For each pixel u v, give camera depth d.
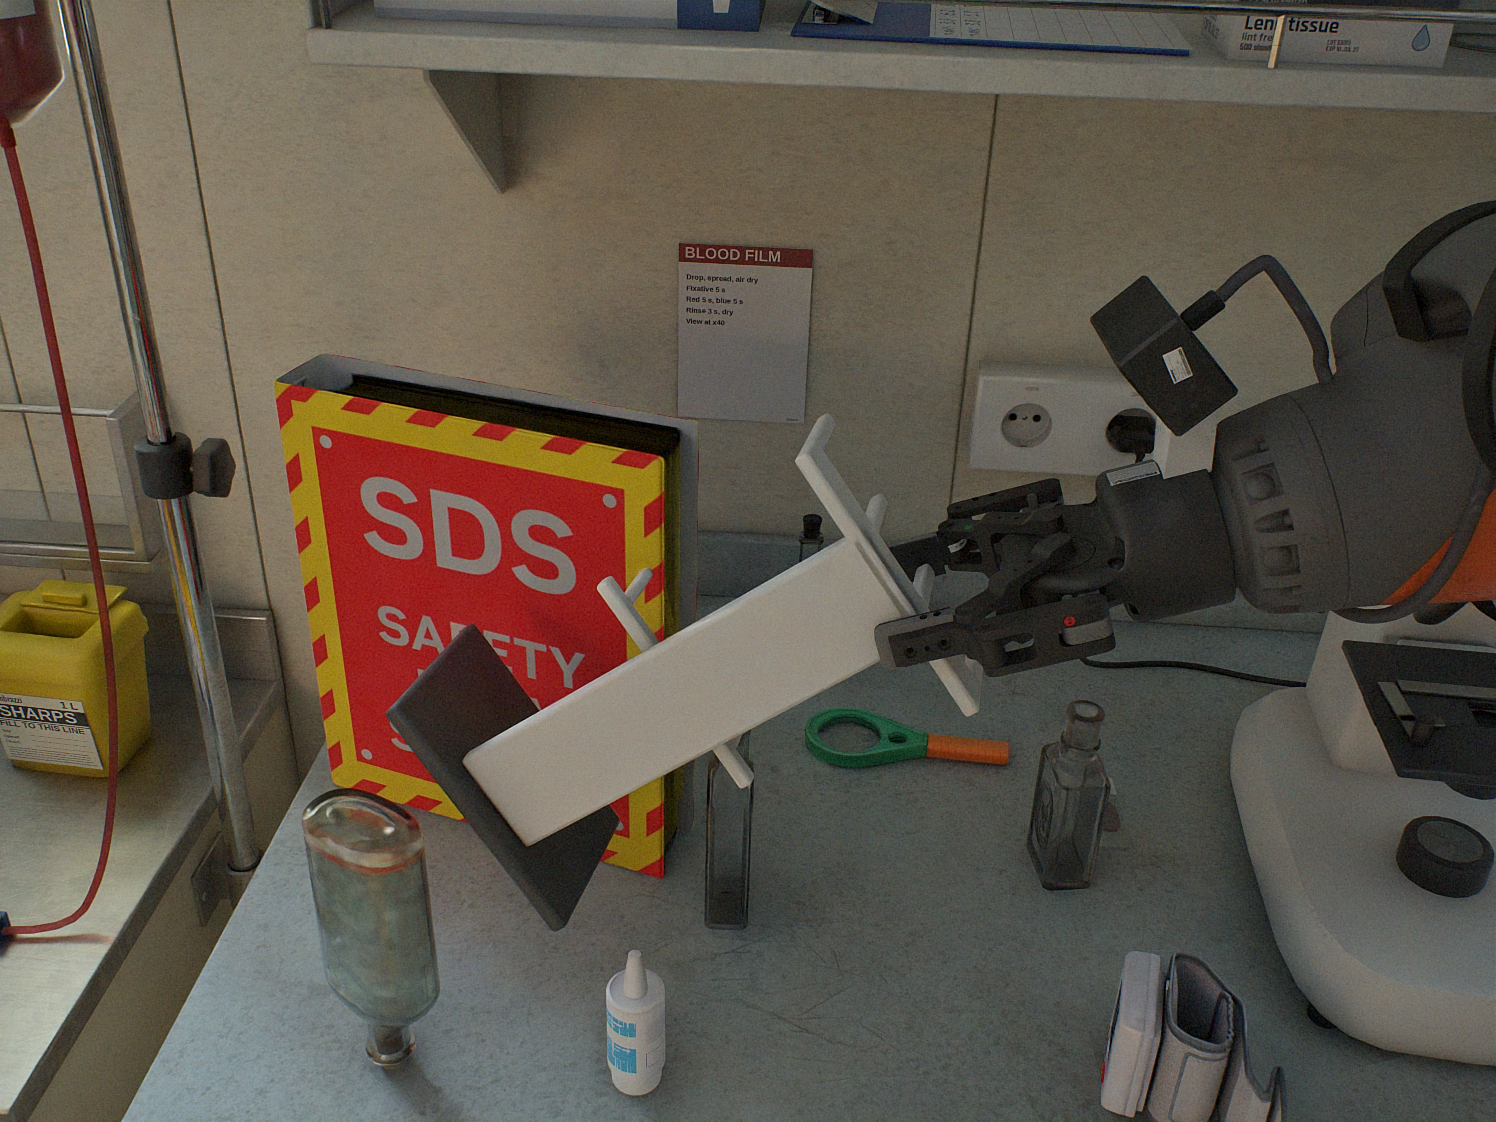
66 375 1.205
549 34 0.842
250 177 1.106
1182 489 0.645
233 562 1.287
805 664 0.682
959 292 1.111
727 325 1.136
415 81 1.060
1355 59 0.823
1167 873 0.959
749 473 1.204
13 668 1.136
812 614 0.672
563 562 0.843
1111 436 1.141
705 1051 0.820
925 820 1.000
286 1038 0.820
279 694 1.336
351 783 1.006
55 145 1.105
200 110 1.083
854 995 0.859
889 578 0.658
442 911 0.911
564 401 0.852
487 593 0.876
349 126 1.081
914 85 0.824
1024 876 0.953
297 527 0.908
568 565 0.842
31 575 1.311
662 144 1.070
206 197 1.117
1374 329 0.637
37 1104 0.946
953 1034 0.835
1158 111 1.032
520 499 0.832
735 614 0.680
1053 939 0.904
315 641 0.951
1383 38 0.816
